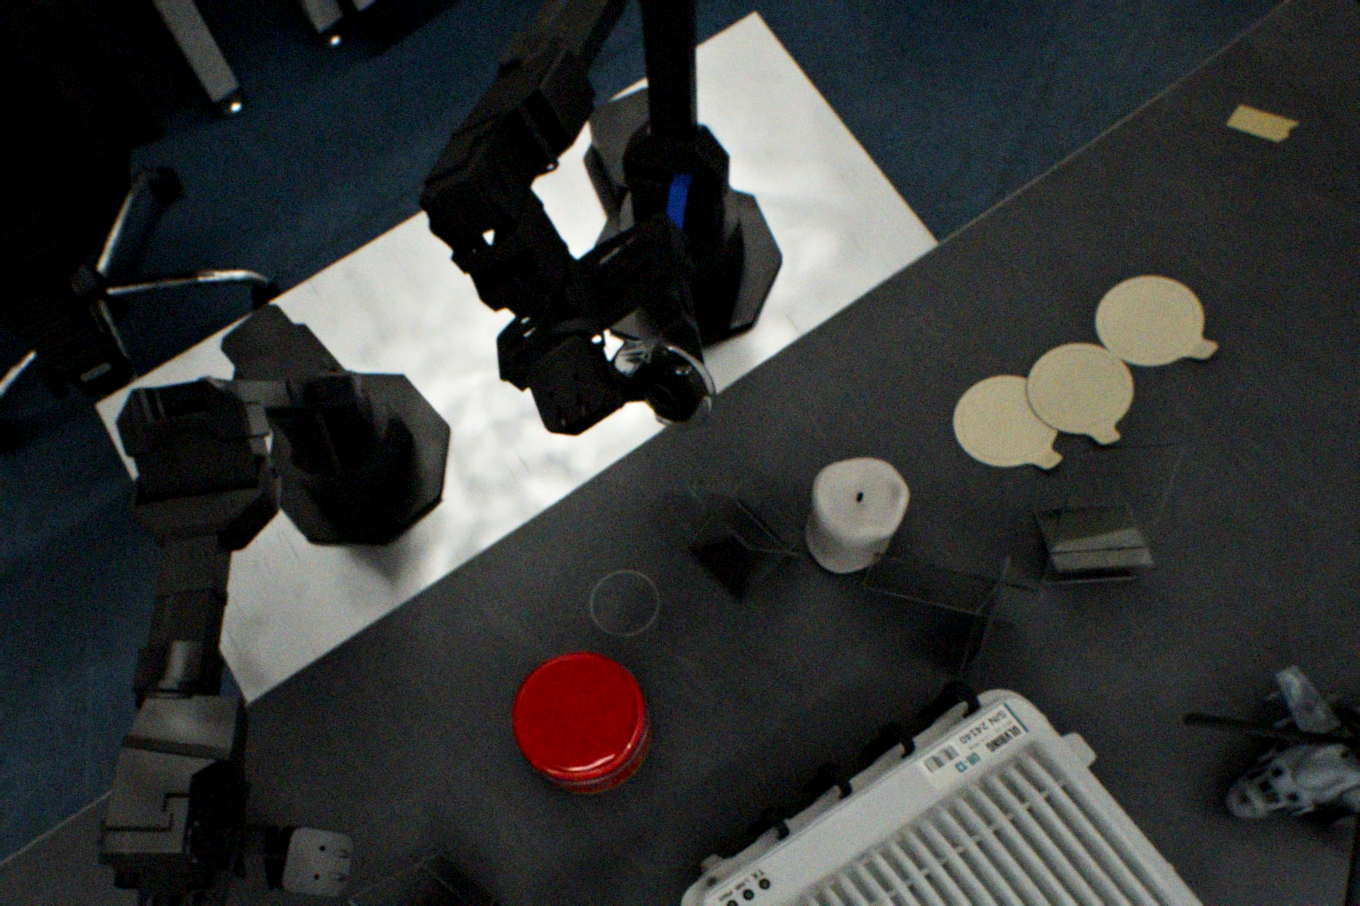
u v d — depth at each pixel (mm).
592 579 890
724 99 1184
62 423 2006
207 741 639
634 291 651
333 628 1117
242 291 2012
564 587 892
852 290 1115
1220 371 852
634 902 828
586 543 897
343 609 1120
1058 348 873
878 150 1888
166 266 2048
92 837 903
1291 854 771
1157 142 900
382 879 860
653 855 834
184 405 749
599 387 616
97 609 1914
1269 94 894
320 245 2010
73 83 1575
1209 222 879
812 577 863
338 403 985
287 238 2023
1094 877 696
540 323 652
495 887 846
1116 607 825
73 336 1593
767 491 884
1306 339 848
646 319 1131
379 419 1068
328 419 1040
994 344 883
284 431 1054
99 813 907
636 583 883
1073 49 1875
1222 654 807
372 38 2091
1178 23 1856
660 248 645
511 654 886
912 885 719
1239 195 880
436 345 1170
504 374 716
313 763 890
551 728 796
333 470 1063
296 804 884
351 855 721
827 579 861
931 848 722
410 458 1136
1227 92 900
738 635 862
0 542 1971
